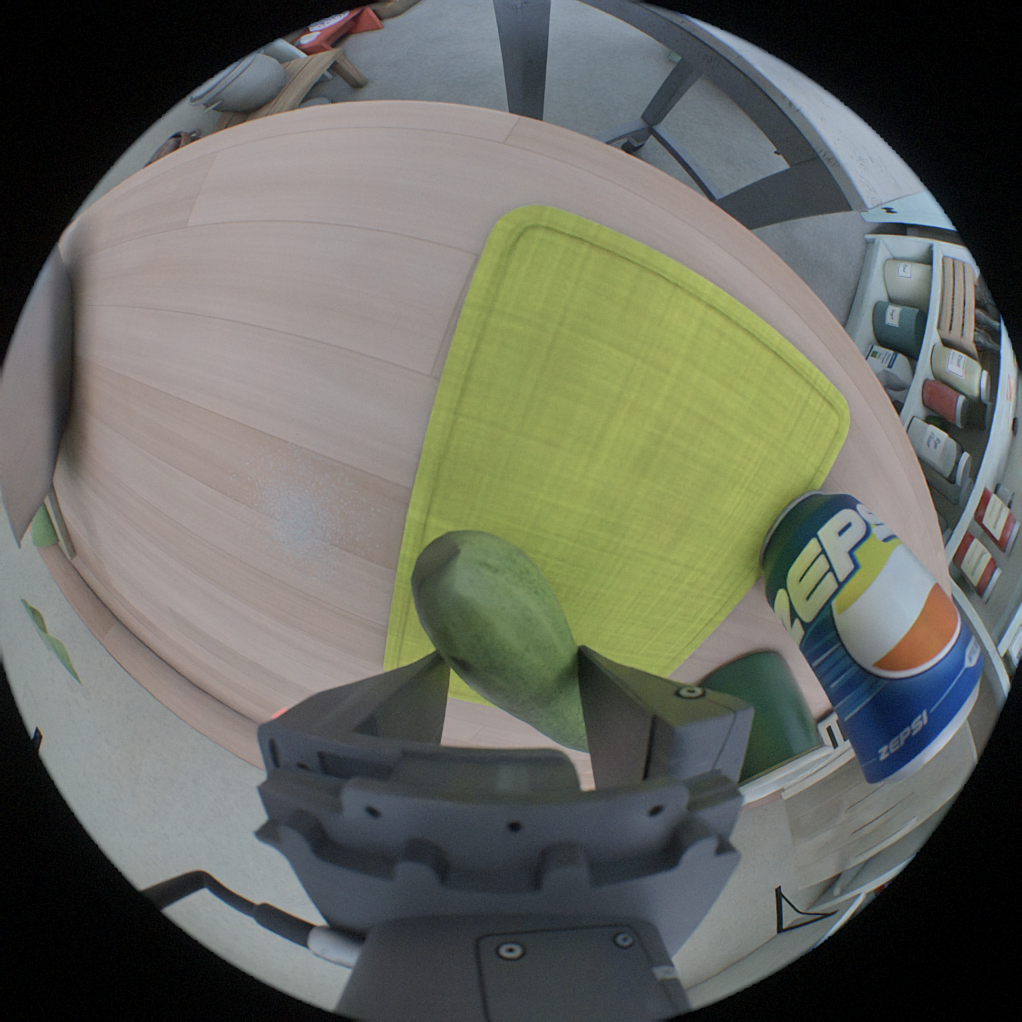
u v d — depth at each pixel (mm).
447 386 101
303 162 58
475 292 86
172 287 75
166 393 102
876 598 61
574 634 156
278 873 162
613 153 60
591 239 76
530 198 72
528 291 85
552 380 99
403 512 130
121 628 254
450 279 87
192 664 253
